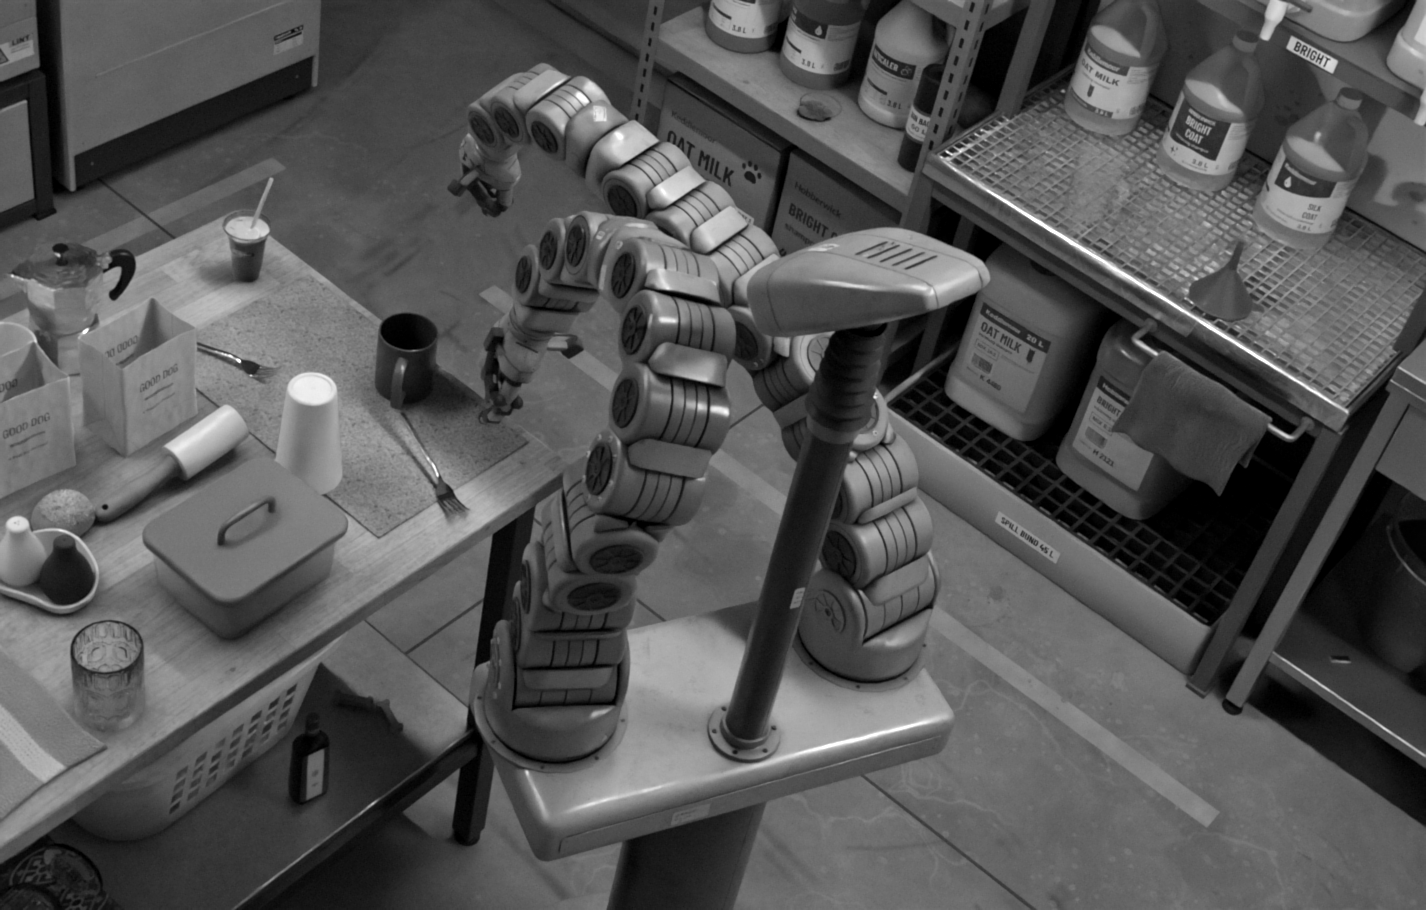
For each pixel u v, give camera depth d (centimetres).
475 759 309.4
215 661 235.3
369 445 265.3
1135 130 381.6
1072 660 379.9
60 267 257.0
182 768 271.0
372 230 434.7
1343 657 366.7
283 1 437.9
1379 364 342.2
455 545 255.9
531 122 249.5
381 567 250.6
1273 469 411.8
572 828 228.4
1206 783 363.8
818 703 247.0
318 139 454.8
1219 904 344.4
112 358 256.0
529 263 229.1
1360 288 357.0
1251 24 335.7
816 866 334.8
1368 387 335.8
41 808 216.7
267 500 239.3
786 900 328.8
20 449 245.4
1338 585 381.4
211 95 436.5
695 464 200.7
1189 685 379.4
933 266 186.6
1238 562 390.3
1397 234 370.9
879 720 246.8
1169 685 379.9
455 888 318.9
